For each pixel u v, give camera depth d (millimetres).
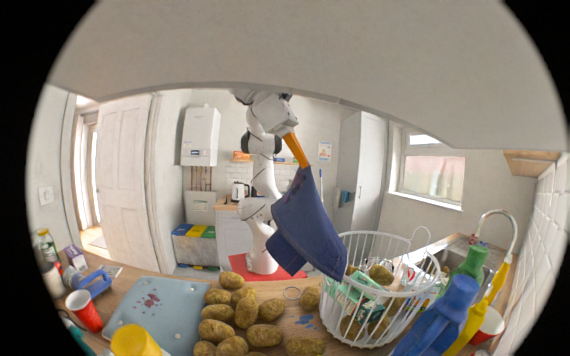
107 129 851
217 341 214
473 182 838
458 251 650
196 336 215
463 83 77
